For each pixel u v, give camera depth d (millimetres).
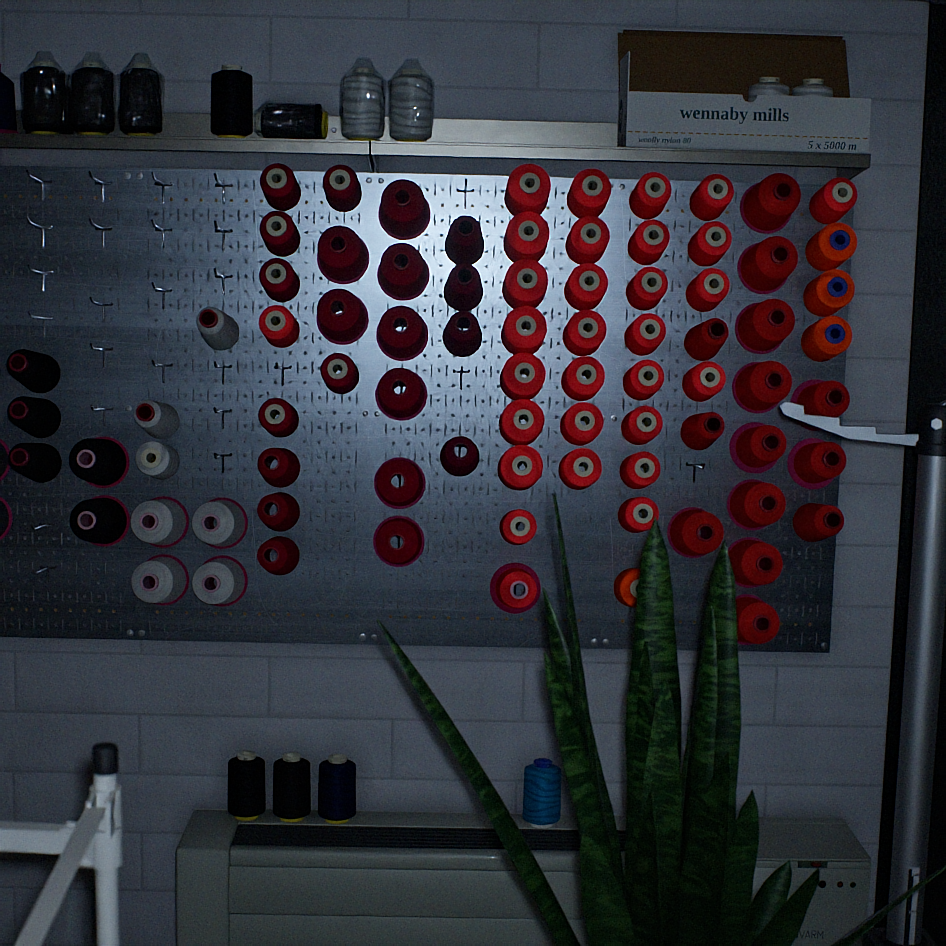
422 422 2719
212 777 2825
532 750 2826
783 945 1599
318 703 2807
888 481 2769
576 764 1556
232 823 2756
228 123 2488
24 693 2797
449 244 2573
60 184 2653
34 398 2583
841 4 2652
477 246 2560
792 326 2584
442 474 2732
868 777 2842
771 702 2821
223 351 2697
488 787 1583
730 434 2731
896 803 2033
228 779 2769
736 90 2610
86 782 2821
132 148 2470
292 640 2769
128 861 2842
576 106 2670
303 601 2781
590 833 1575
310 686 2802
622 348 2707
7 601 2751
